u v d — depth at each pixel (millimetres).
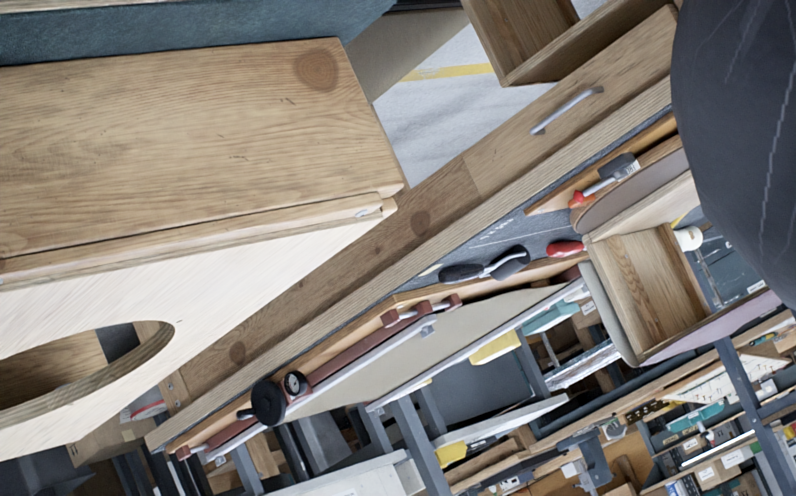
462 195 2824
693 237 3584
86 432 1755
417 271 2850
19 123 1175
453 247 2783
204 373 3393
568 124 2619
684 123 73
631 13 2737
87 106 1222
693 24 72
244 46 1356
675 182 2737
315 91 1385
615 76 2541
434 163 5781
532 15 2980
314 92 1384
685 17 74
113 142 1223
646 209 2800
